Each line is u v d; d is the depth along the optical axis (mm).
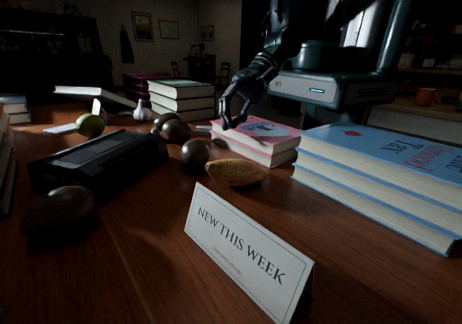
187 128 558
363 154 308
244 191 381
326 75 549
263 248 204
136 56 6328
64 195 258
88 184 318
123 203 340
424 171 262
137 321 191
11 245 261
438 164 282
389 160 288
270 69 403
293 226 305
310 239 284
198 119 785
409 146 338
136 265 242
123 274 231
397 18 552
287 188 394
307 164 393
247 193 375
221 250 242
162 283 224
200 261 249
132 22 5976
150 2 6076
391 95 631
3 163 367
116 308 200
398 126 1351
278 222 312
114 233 283
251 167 372
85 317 193
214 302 208
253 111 4361
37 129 643
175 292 215
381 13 605
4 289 213
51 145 538
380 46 651
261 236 206
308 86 597
